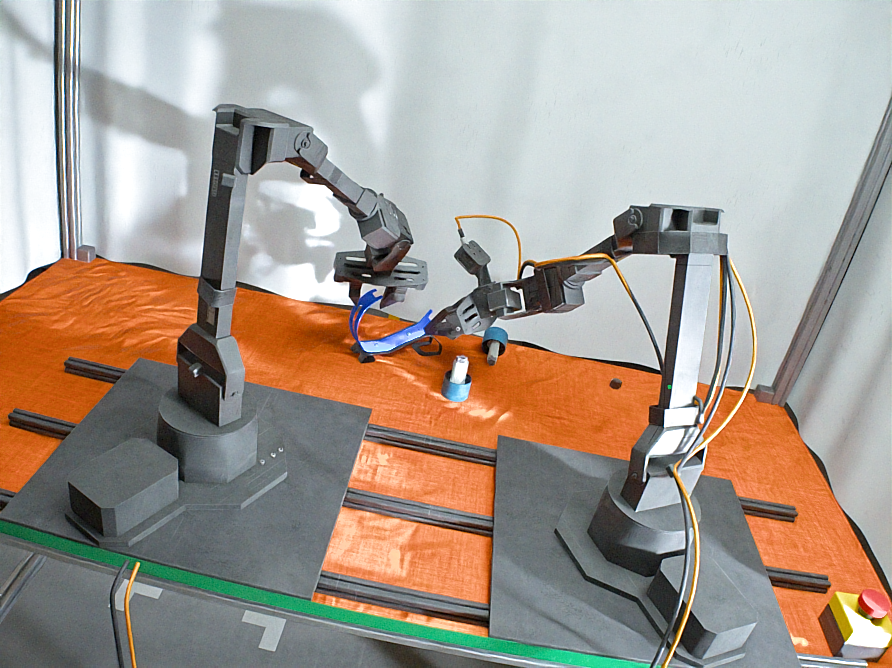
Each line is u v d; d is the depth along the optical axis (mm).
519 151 1245
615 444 1162
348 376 1195
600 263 910
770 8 1095
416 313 1409
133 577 705
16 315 1160
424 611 780
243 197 753
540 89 1193
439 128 1241
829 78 1129
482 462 1047
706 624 736
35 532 773
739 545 945
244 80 1239
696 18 1116
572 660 780
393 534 890
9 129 1114
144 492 763
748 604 772
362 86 1220
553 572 844
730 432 1261
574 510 941
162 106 1263
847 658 793
